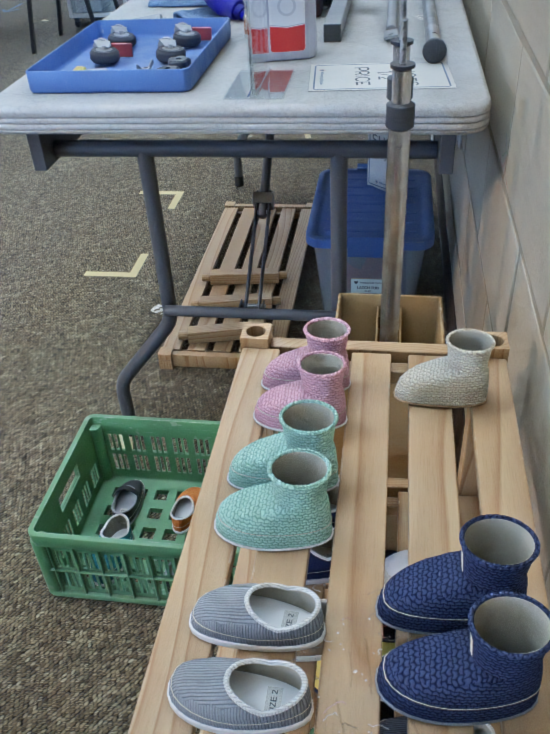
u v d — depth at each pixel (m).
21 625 1.243
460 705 0.479
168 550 1.151
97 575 1.231
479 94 1.042
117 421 1.402
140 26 1.383
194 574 0.603
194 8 1.594
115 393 1.732
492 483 0.668
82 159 2.932
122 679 1.156
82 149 1.216
